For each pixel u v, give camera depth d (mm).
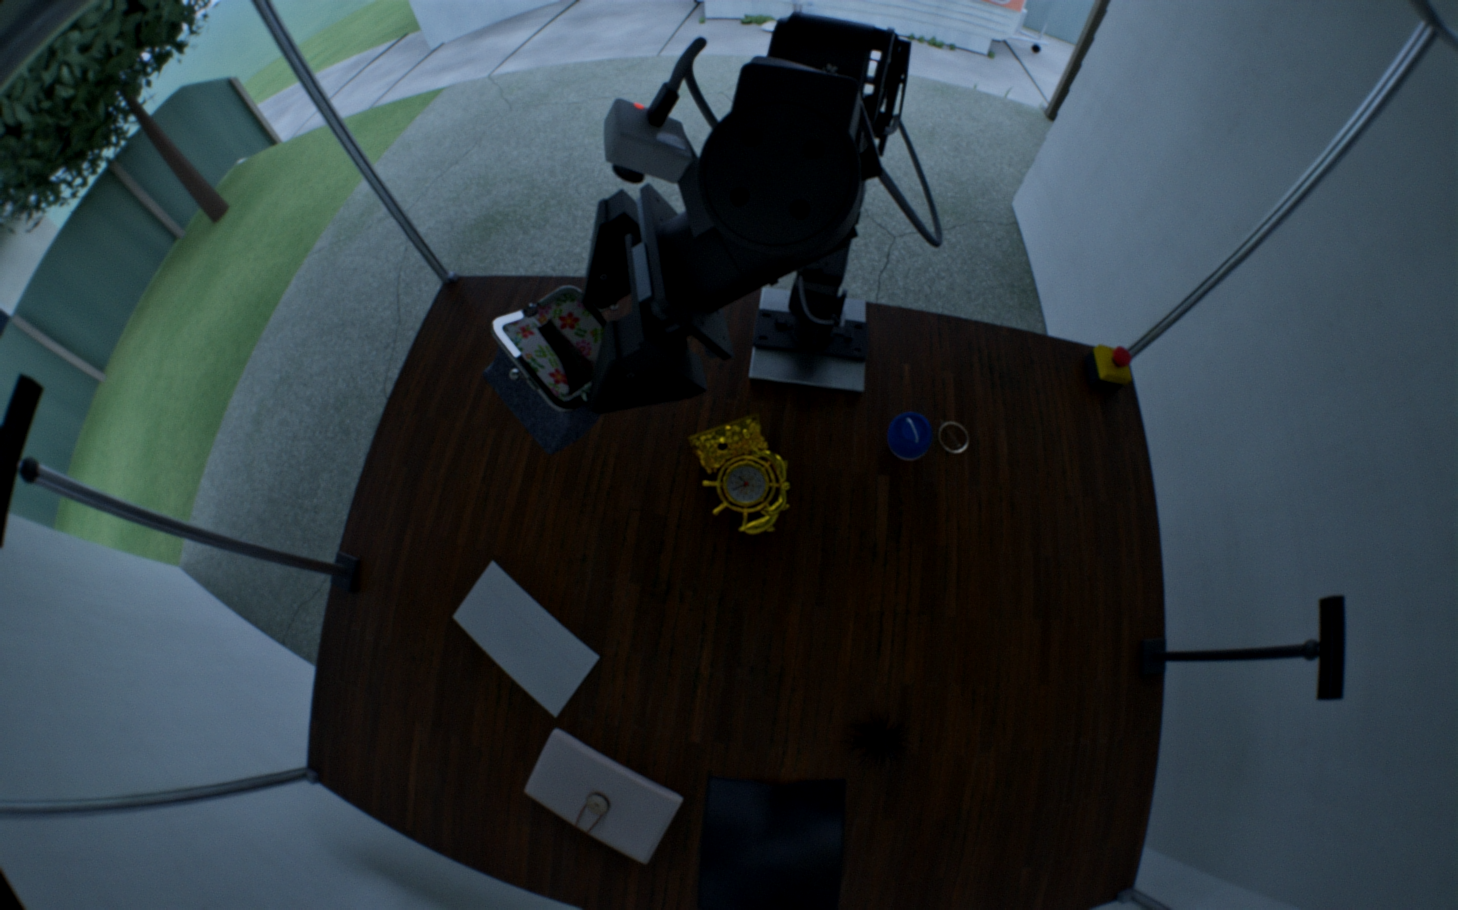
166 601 919
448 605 592
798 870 456
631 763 518
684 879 451
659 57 2927
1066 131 1587
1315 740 370
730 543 637
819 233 151
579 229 2111
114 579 713
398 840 569
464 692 543
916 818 482
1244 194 709
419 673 548
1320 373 538
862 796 500
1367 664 313
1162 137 993
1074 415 713
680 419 709
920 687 556
